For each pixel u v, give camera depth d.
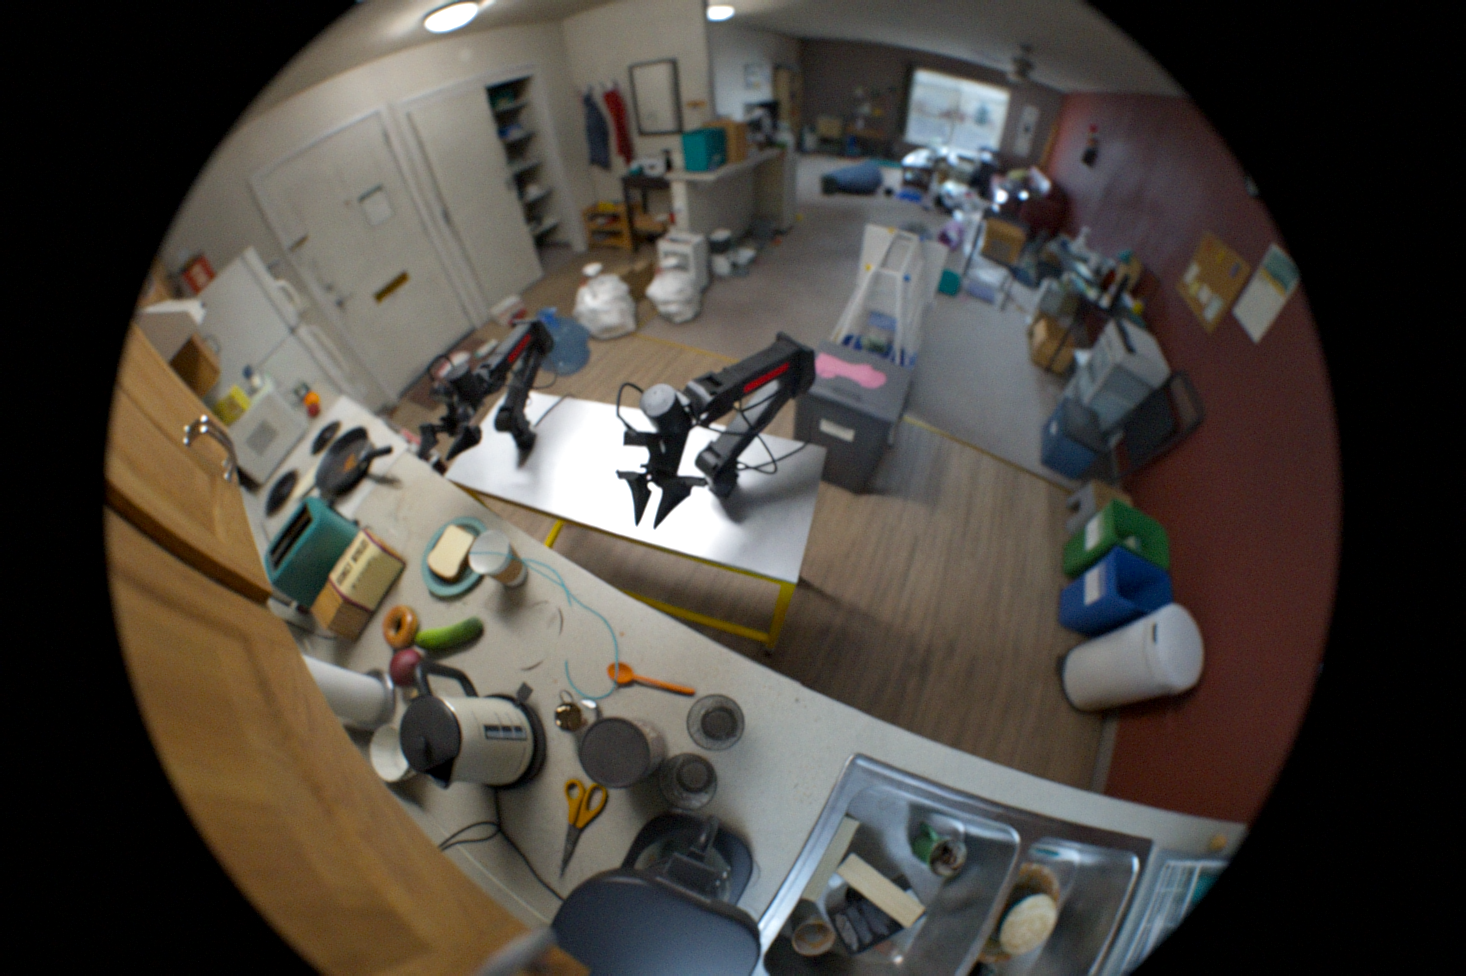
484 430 1.108
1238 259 0.707
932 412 2.179
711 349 2.550
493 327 2.985
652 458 0.640
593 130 2.621
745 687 0.649
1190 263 1.111
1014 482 1.894
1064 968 0.287
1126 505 1.308
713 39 3.192
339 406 1.189
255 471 0.946
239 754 0.093
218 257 0.874
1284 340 0.515
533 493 0.970
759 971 0.376
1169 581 1.095
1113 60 0.873
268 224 1.080
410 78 1.269
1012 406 2.198
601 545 1.831
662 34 1.796
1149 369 1.398
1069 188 3.172
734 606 1.651
